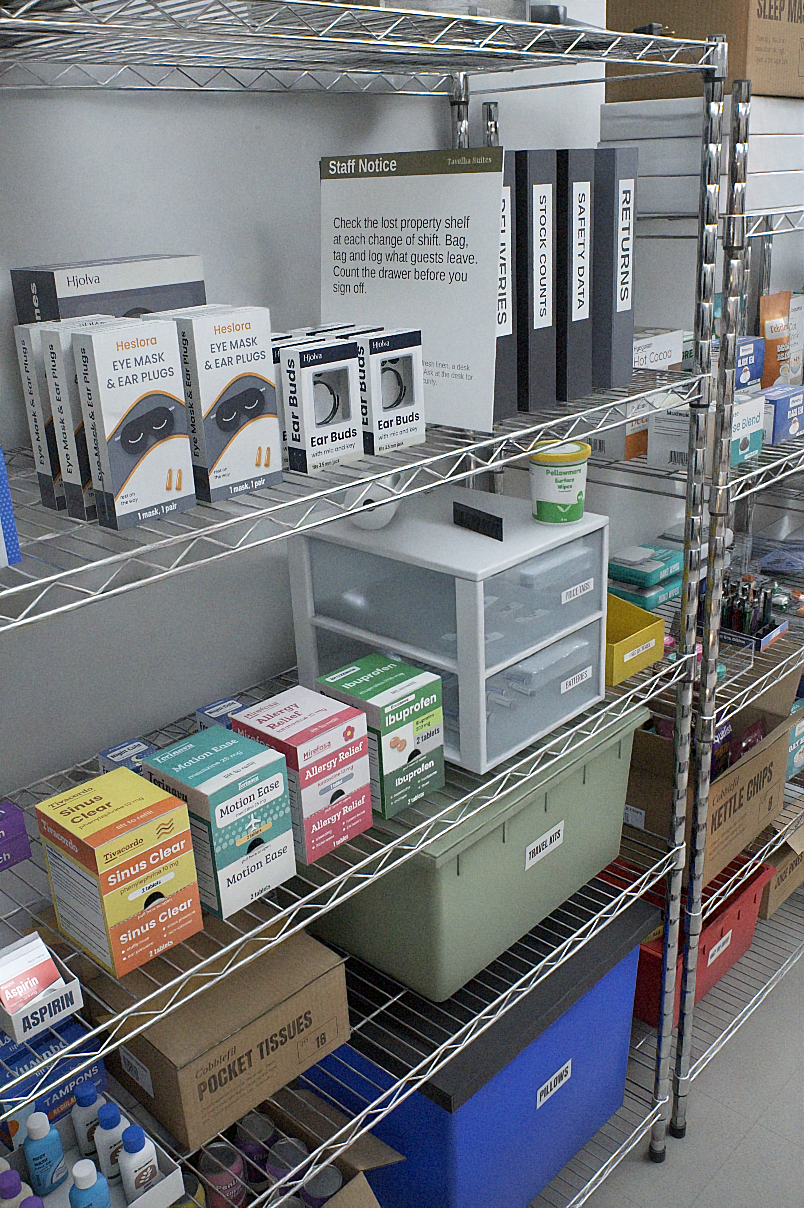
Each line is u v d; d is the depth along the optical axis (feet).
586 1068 5.950
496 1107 5.295
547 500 4.592
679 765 5.675
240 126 4.644
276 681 5.514
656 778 6.352
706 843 6.311
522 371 4.306
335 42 3.045
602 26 6.259
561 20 4.146
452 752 4.588
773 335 6.646
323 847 3.965
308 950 4.545
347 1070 5.520
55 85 3.966
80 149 4.147
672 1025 6.330
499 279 4.038
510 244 4.038
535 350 4.287
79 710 4.700
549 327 4.320
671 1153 6.727
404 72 5.174
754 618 6.618
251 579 5.247
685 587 5.335
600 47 4.461
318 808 3.899
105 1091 4.412
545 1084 5.618
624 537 7.649
